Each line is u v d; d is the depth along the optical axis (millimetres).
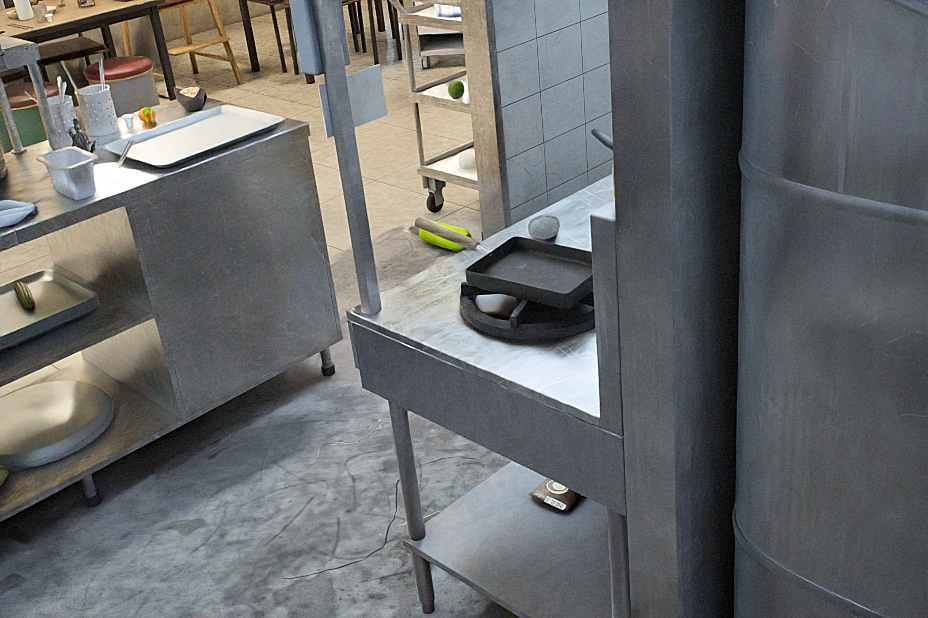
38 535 2954
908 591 1496
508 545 2389
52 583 2772
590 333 2011
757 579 1713
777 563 1656
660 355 1607
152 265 2936
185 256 3002
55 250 3314
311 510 2928
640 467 1738
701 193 1523
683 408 1649
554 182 4263
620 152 1506
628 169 1508
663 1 1359
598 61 4257
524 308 2037
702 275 1584
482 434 2020
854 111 1270
